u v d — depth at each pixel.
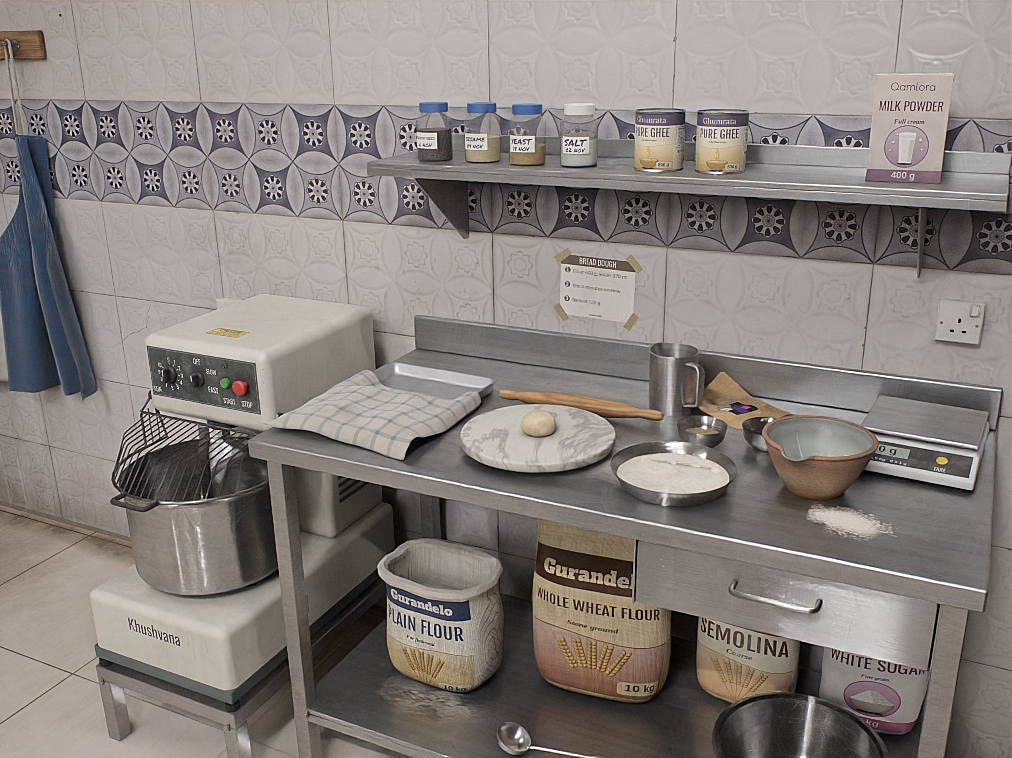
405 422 2.005
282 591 2.176
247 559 2.263
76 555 3.356
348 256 2.652
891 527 1.636
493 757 2.106
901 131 1.768
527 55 2.251
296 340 2.304
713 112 1.937
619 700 2.246
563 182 2.007
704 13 2.051
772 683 2.165
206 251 2.874
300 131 2.595
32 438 3.526
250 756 2.295
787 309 2.168
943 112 1.734
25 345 3.195
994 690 2.227
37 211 3.030
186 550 2.205
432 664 2.266
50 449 3.498
